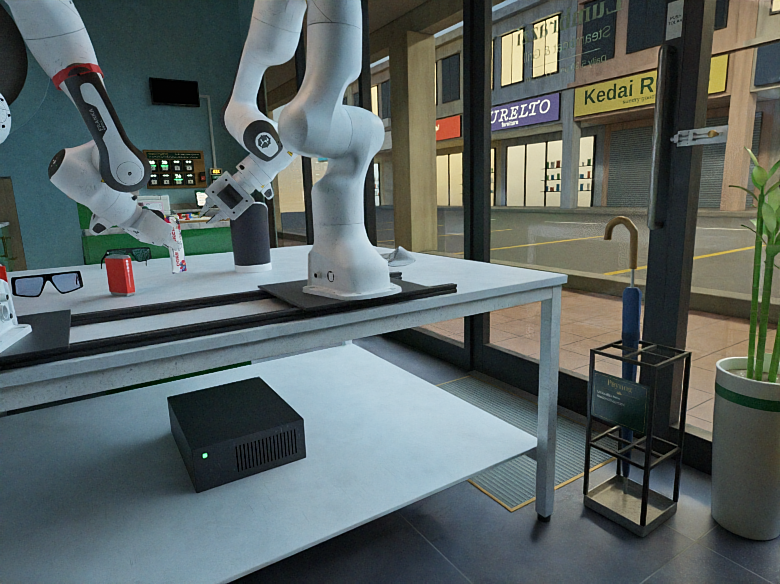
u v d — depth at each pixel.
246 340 0.859
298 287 1.100
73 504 1.206
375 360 2.172
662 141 1.639
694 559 1.271
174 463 1.379
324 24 0.932
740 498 1.326
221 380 1.994
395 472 1.299
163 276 1.493
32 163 4.283
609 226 1.449
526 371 2.301
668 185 1.641
